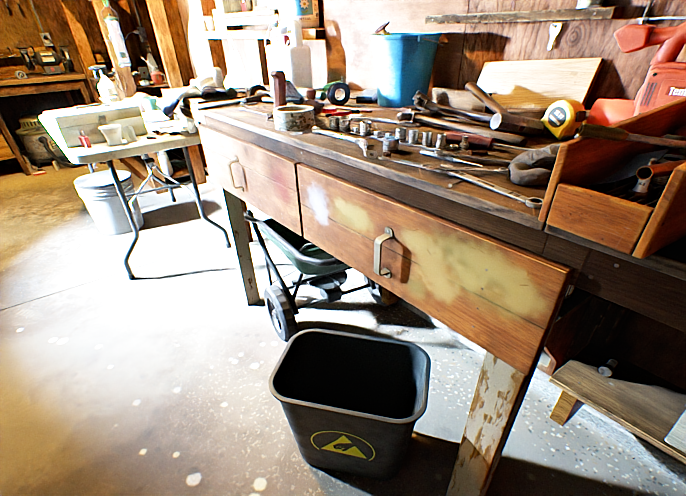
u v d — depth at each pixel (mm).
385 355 1088
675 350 1061
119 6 3452
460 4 1059
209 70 2593
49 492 1092
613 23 821
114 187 2305
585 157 456
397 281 788
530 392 1331
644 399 973
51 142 3694
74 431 1258
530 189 582
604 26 835
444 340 1561
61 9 3693
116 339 1628
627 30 681
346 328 1642
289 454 1166
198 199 2029
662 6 754
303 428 991
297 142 882
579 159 452
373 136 861
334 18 1446
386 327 1639
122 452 1189
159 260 2176
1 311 1818
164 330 1667
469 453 859
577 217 446
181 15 2702
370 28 1332
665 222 385
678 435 885
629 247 410
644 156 504
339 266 1442
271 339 1598
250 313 1748
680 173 352
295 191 977
